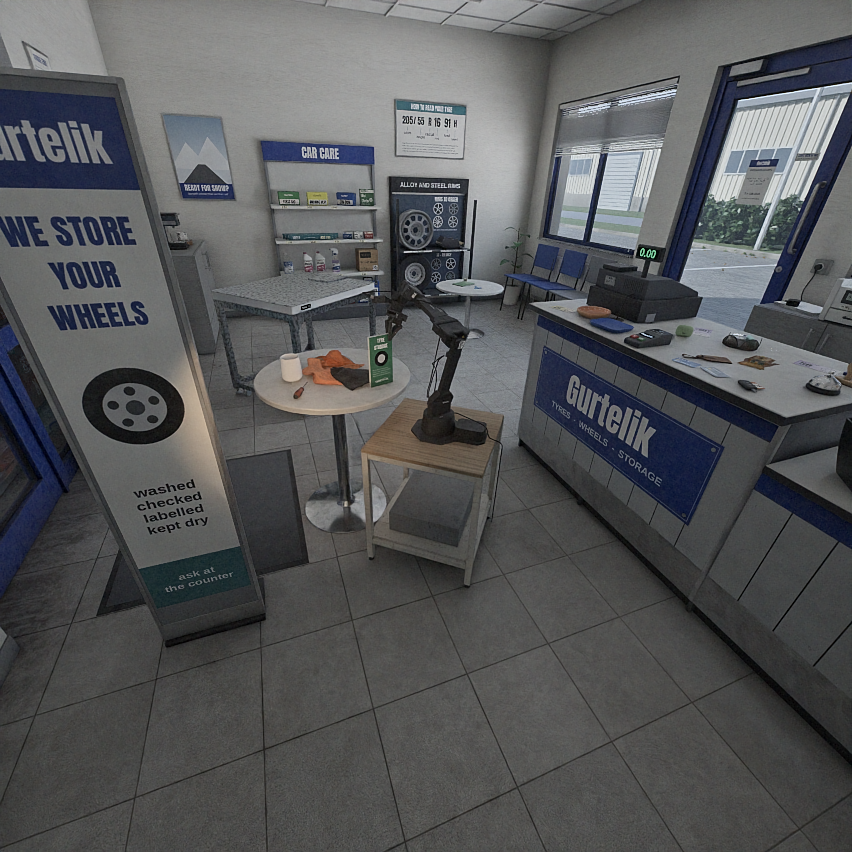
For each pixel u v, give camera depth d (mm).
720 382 1368
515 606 1674
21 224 839
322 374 1719
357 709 1334
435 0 3817
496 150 5166
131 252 922
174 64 3843
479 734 1282
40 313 919
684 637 1576
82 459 1099
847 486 1171
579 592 1740
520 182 5458
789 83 2877
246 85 4083
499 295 6144
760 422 1284
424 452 1548
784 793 1174
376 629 1574
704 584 1556
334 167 4645
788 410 1203
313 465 2468
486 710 1341
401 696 1371
